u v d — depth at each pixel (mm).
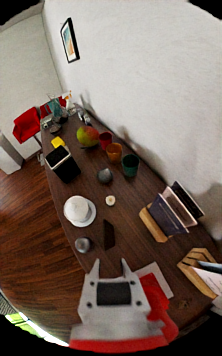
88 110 889
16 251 959
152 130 368
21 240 1077
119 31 158
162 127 318
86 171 528
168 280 228
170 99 230
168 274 243
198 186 290
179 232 186
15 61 624
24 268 815
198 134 215
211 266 136
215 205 242
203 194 280
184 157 298
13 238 1080
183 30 59
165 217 223
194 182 301
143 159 538
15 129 1186
